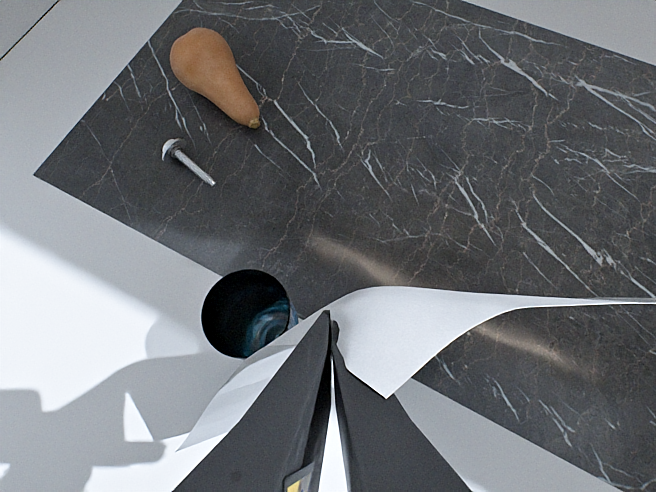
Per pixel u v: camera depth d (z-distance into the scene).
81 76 0.496
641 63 0.470
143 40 0.512
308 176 0.437
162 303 0.397
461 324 0.079
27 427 0.364
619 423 0.346
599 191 0.419
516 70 0.474
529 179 0.426
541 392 0.357
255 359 0.145
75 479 0.348
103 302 0.400
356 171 0.437
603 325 0.374
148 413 0.364
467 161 0.436
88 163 0.453
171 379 0.373
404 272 0.398
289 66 0.488
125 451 0.354
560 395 0.355
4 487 0.348
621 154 0.432
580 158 0.432
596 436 0.344
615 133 0.441
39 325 0.394
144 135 0.462
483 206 0.418
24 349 0.387
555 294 0.385
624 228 0.404
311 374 0.074
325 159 0.443
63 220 0.431
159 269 0.409
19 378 0.378
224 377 0.372
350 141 0.450
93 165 0.452
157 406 0.366
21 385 0.376
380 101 0.466
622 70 0.468
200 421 0.219
